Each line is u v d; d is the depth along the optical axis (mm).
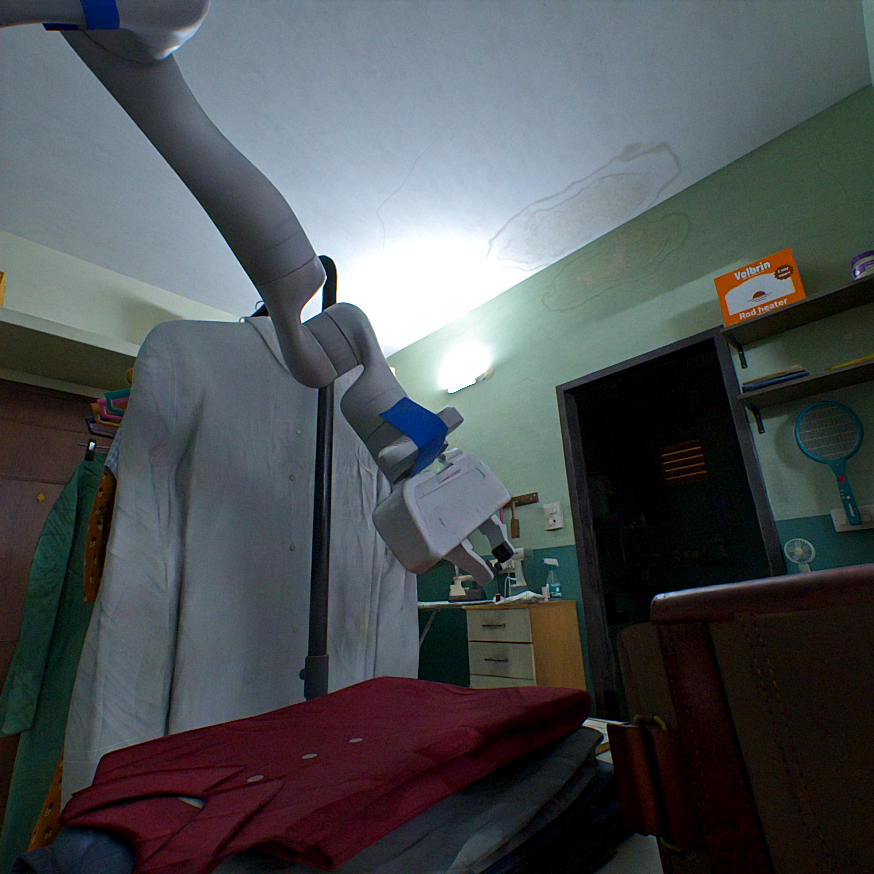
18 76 1891
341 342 507
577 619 2549
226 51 1843
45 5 281
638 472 4600
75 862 245
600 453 4859
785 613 200
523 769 342
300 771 302
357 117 2121
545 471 2867
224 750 364
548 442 2892
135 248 2819
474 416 3363
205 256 2913
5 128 2090
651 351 2539
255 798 249
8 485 2393
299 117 2108
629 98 2100
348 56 1881
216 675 618
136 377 650
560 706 365
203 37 1794
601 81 2023
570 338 2926
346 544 804
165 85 395
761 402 2065
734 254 2349
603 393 5283
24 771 1030
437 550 407
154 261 2932
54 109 2022
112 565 575
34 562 1087
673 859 238
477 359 3451
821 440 1926
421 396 3810
